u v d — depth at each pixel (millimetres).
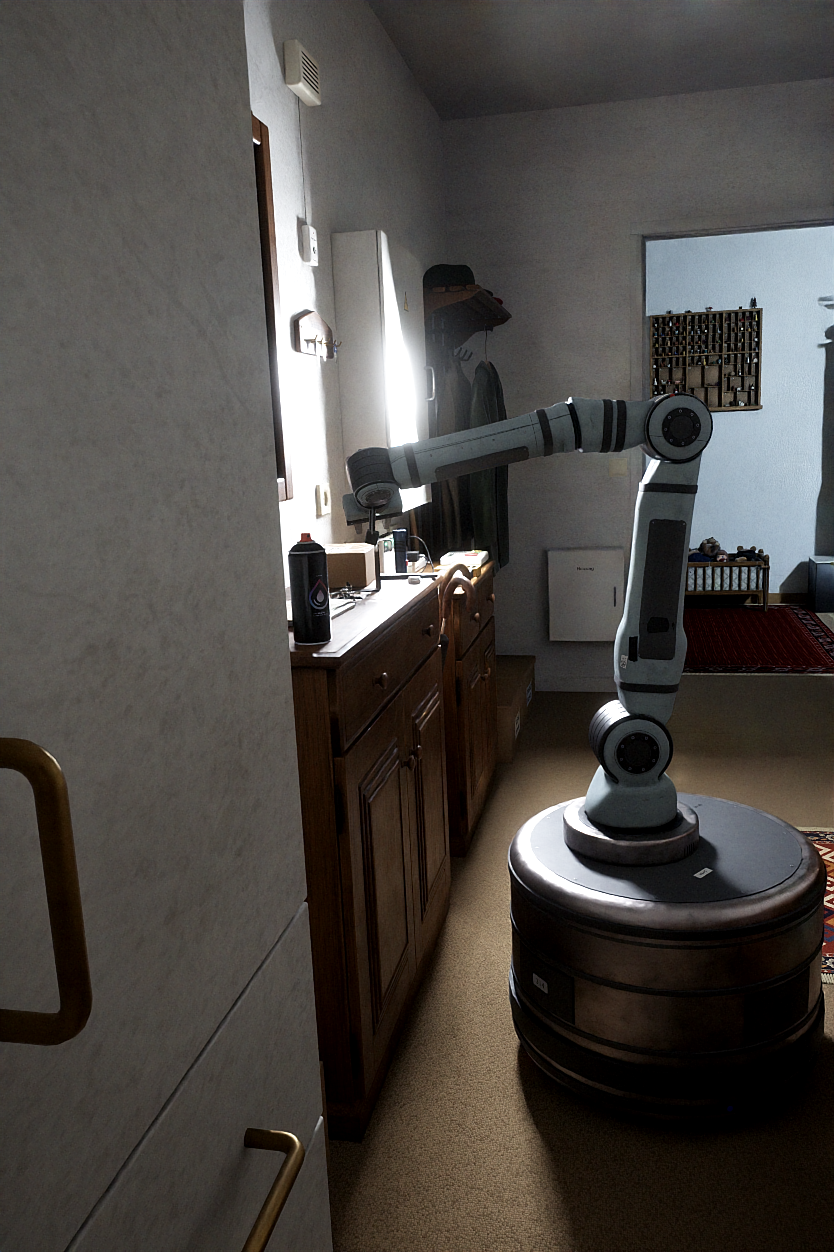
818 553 6566
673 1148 1708
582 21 3311
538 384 4441
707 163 4122
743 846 1865
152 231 440
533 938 1811
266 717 575
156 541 443
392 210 3405
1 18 334
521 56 3598
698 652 5339
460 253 4397
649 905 1657
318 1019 1736
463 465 1751
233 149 530
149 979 435
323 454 2634
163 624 449
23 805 345
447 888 2531
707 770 3545
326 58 2669
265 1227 477
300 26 2459
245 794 544
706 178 4134
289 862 613
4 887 335
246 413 547
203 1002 490
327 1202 688
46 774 301
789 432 6453
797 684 4630
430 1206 1604
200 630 487
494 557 3769
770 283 6299
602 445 1746
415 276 3096
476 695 2986
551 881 1765
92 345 390
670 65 3756
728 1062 1677
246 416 546
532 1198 1611
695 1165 1667
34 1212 351
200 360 488
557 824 2008
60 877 307
